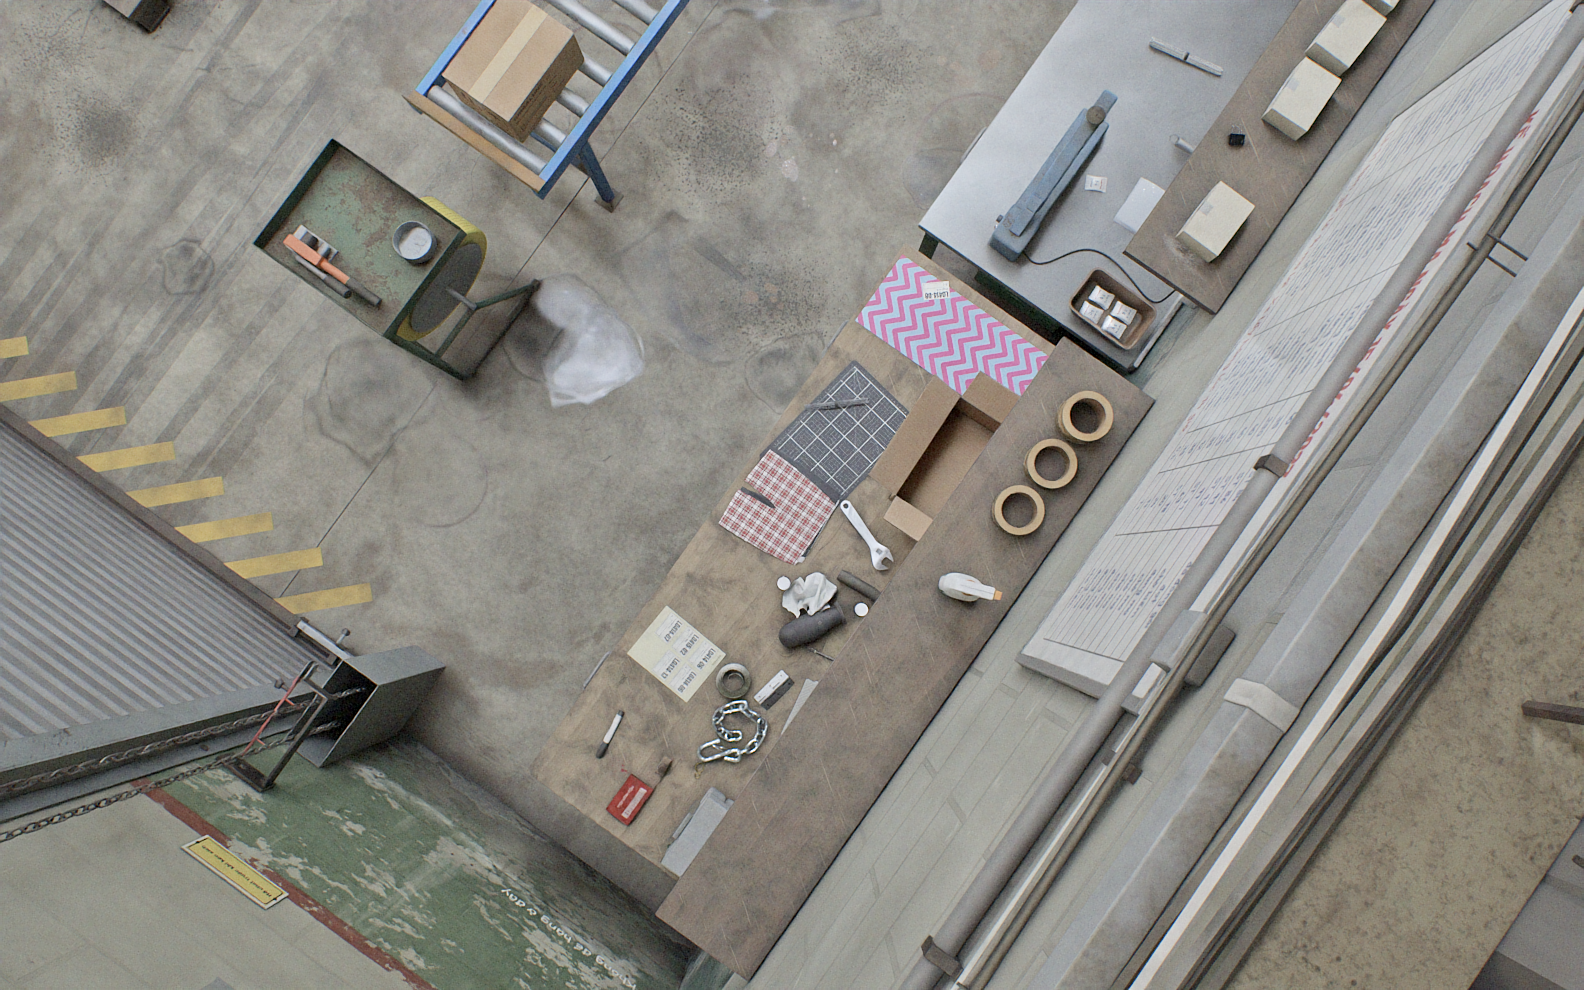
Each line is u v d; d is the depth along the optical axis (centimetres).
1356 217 200.4
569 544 408.5
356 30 419.0
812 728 264.2
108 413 411.3
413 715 405.3
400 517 409.1
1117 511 220.6
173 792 268.7
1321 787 86.9
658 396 411.4
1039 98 333.6
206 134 417.0
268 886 257.2
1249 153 271.5
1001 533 266.6
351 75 418.1
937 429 310.3
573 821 403.1
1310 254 214.0
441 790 376.8
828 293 413.4
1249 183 271.1
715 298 413.4
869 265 414.0
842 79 417.8
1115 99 302.0
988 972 118.4
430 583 407.8
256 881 256.0
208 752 295.5
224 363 412.3
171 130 417.1
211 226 415.1
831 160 416.1
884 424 328.1
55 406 411.5
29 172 416.3
